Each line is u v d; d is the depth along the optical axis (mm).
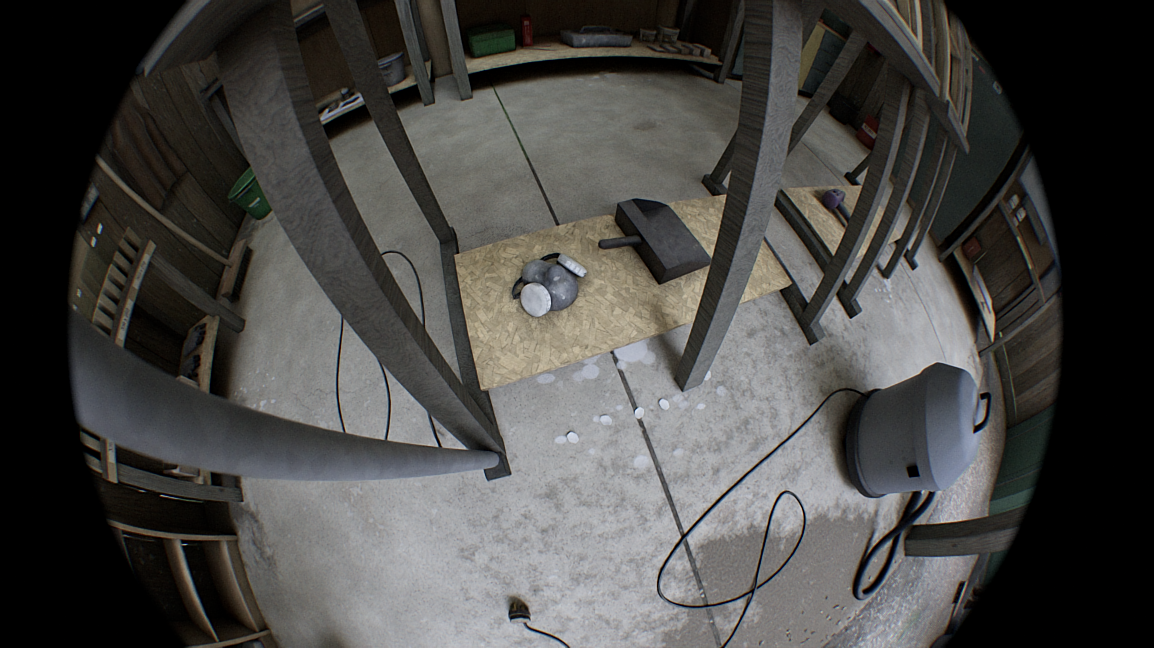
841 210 894
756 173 291
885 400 490
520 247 814
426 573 512
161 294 455
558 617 477
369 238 252
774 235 939
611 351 756
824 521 525
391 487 600
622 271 780
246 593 309
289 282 863
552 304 703
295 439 110
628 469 633
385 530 550
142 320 327
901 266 928
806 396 687
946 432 247
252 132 111
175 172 422
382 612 442
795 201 949
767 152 272
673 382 718
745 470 616
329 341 762
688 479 617
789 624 391
